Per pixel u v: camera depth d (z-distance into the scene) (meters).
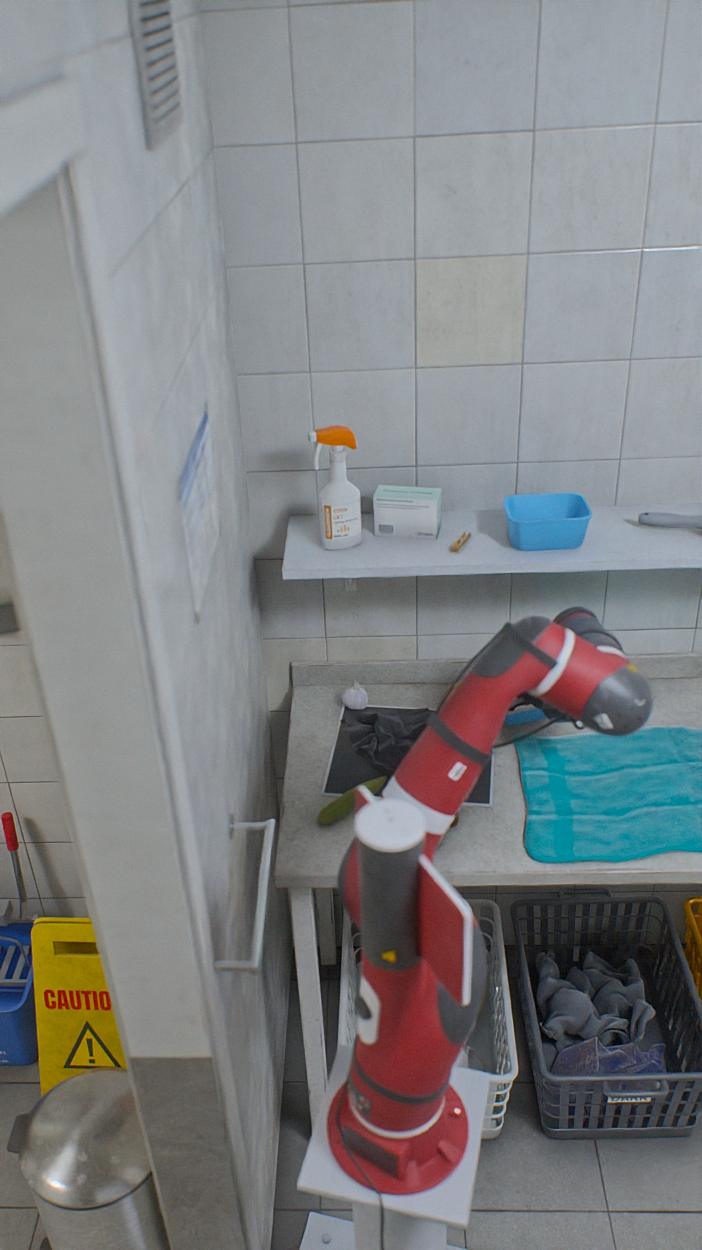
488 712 1.465
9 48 0.790
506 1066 2.341
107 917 1.396
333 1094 1.620
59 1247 1.932
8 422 1.029
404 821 1.239
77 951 2.315
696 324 1.944
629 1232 2.198
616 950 2.816
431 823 1.504
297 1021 2.680
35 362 0.996
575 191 1.830
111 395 1.020
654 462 2.091
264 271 1.921
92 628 1.153
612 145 1.790
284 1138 2.415
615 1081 2.213
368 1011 1.378
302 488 2.148
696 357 1.977
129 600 1.132
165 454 1.329
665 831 1.935
